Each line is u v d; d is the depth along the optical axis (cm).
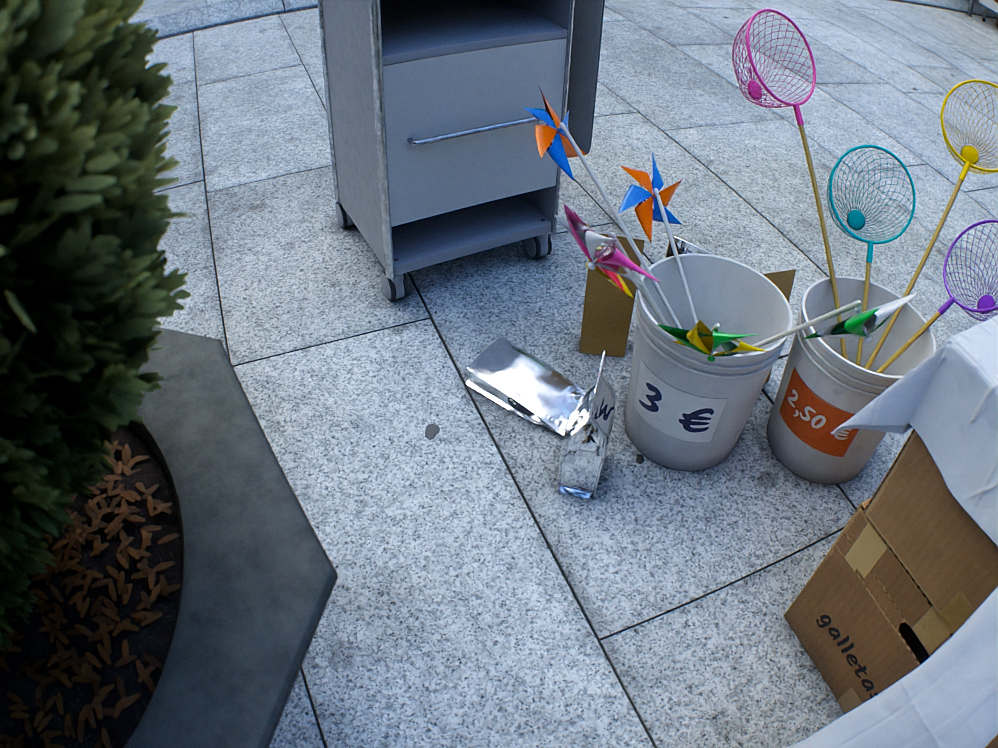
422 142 141.7
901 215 211.4
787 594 116.5
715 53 309.8
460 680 106.3
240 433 81.3
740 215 203.9
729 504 130.9
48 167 34.0
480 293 174.0
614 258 88.4
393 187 148.5
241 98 260.8
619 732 99.8
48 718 57.0
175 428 81.5
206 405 84.3
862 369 111.2
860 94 290.5
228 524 72.3
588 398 124.6
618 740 98.8
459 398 149.7
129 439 85.7
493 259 183.9
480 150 152.5
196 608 64.9
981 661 56.5
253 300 171.3
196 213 200.1
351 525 126.9
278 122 243.2
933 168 241.6
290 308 169.2
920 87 312.8
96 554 72.4
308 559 69.8
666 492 133.1
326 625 112.4
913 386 73.9
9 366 40.9
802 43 338.6
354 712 101.6
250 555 69.8
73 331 39.2
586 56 156.2
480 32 139.1
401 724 100.5
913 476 78.9
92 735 57.8
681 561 122.2
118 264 40.9
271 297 172.1
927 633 79.7
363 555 122.5
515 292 174.6
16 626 64.6
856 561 93.0
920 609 80.8
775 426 137.7
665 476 135.8
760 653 108.6
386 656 108.9
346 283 176.2
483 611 115.4
